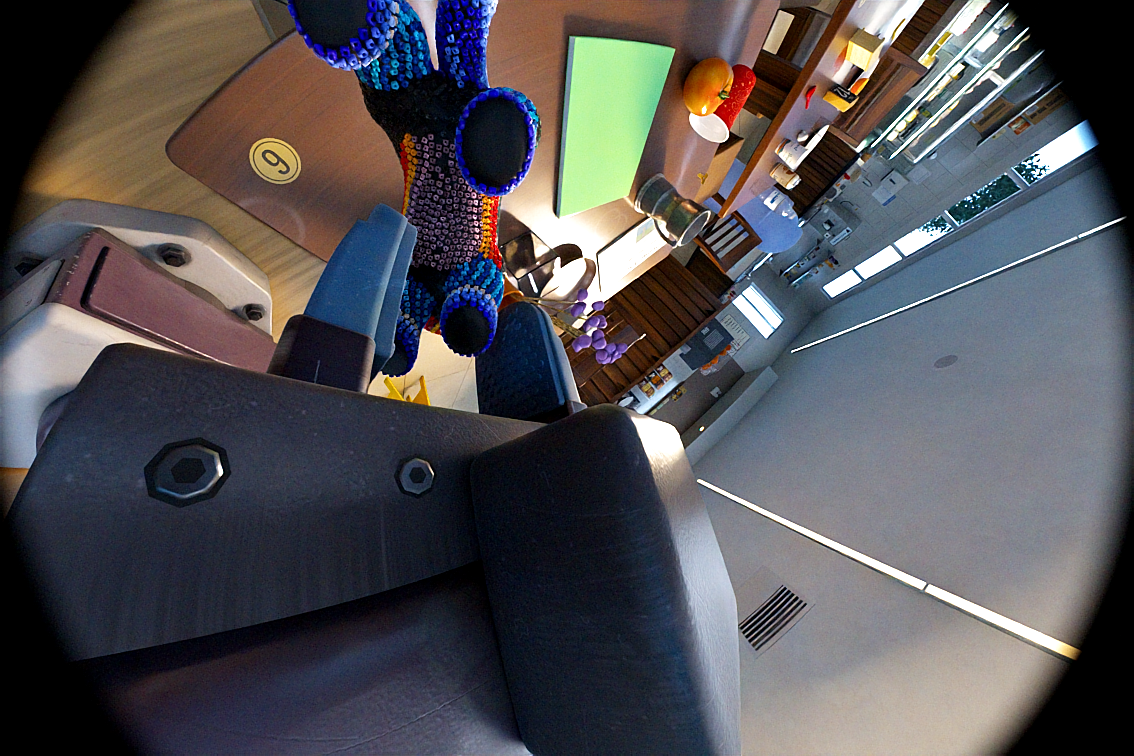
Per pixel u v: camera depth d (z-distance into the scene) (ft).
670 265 7.889
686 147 1.225
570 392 0.250
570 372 0.275
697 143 1.240
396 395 4.735
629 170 1.122
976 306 3.496
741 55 0.745
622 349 0.762
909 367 4.647
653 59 0.613
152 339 0.284
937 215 5.769
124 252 0.242
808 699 1.727
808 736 1.380
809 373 9.501
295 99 0.284
